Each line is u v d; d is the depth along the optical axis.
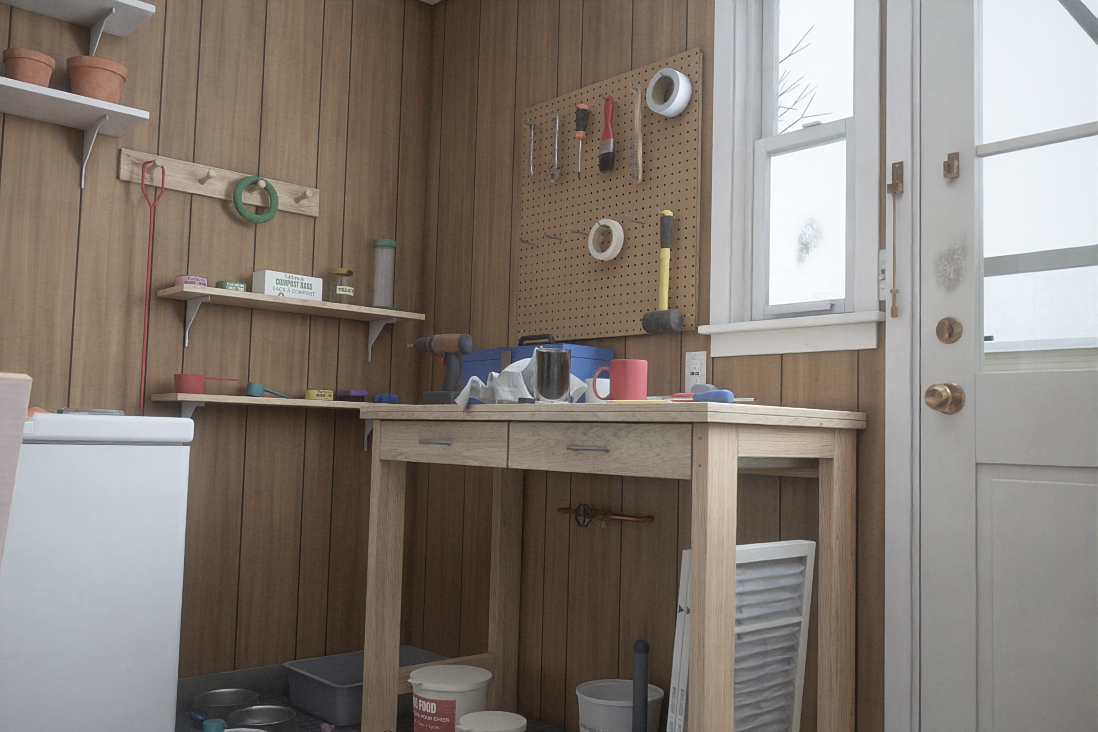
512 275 3.056
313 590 3.106
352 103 3.261
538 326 2.915
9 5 2.569
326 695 2.754
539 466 2.124
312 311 3.046
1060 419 1.824
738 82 2.457
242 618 2.944
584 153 2.815
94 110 2.514
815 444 2.019
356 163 3.264
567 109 2.883
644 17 2.700
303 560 3.086
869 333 2.115
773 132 2.456
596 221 2.759
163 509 2.180
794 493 2.240
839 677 2.051
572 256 2.824
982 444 1.930
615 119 2.729
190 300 2.842
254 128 3.022
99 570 2.085
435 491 3.285
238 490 2.949
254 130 3.022
